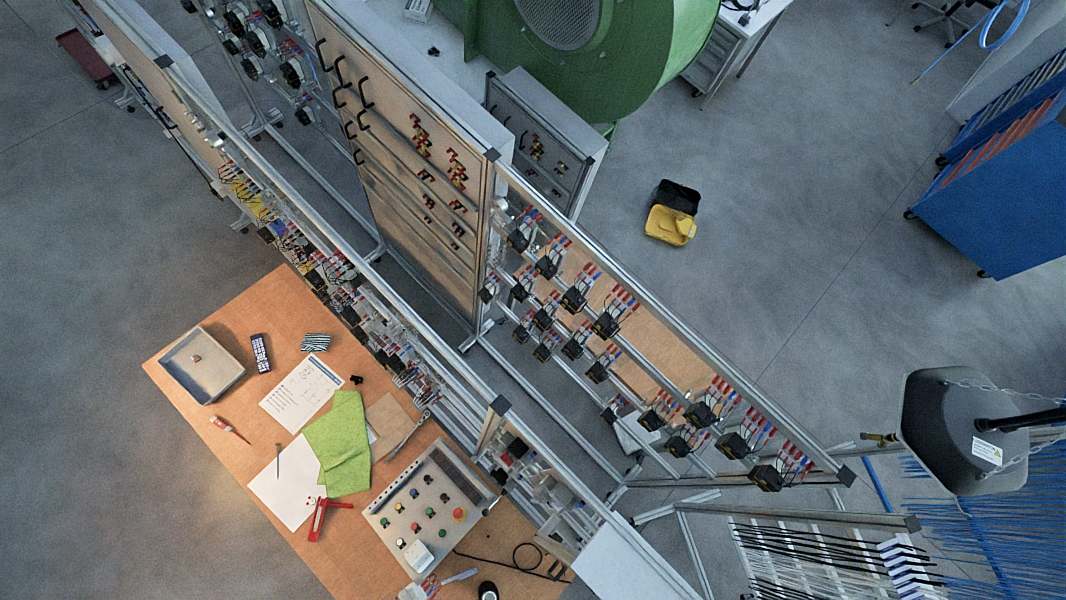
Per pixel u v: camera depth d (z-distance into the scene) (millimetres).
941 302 3768
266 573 2606
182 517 2646
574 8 2309
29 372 2798
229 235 3233
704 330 3430
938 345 3630
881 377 3477
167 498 2668
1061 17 3697
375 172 2282
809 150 4140
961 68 4760
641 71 2125
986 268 3744
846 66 4562
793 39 4600
